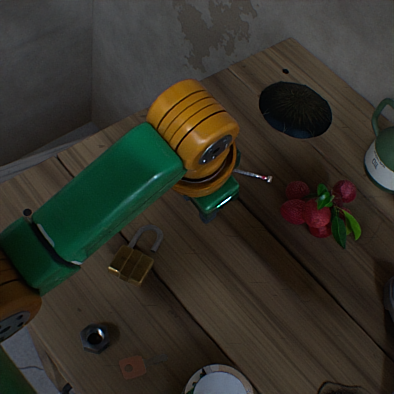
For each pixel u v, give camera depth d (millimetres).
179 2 1145
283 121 816
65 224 387
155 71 1374
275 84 861
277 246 714
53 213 390
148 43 1329
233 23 1051
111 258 670
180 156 390
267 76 878
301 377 626
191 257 687
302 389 619
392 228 758
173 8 1173
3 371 145
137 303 645
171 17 1197
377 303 692
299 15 909
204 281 673
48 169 723
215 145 388
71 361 596
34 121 1658
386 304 683
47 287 403
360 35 833
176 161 387
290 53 918
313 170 790
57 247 385
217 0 1049
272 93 841
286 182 771
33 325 611
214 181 458
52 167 725
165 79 1358
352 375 636
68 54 1528
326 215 677
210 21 1101
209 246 699
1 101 1488
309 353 643
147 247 685
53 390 1385
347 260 719
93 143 756
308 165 793
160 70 1353
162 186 399
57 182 714
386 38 797
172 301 653
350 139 834
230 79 861
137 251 662
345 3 820
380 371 643
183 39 1207
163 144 391
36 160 1481
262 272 691
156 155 386
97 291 645
